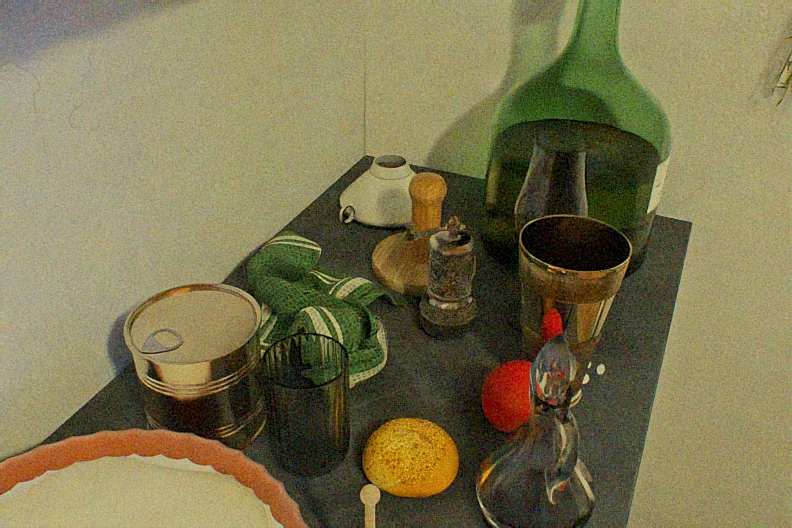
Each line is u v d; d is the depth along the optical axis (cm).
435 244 71.5
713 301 102.6
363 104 108.7
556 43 94.1
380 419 66.9
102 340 68.7
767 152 90.6
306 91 92.5
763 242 96.0
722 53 87.3
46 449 56.5
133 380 70.4
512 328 78.2
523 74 97.7
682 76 90.2
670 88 91.4
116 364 71.3
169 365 56.5
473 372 72.4
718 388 108.9
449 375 71.9
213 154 77.9
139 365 59.0
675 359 109.4
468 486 60.8
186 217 76.1
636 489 124.2
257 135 84.7
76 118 59.8
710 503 119.6
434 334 75.6
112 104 63.0
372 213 94.4
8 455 61.4
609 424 67.0
